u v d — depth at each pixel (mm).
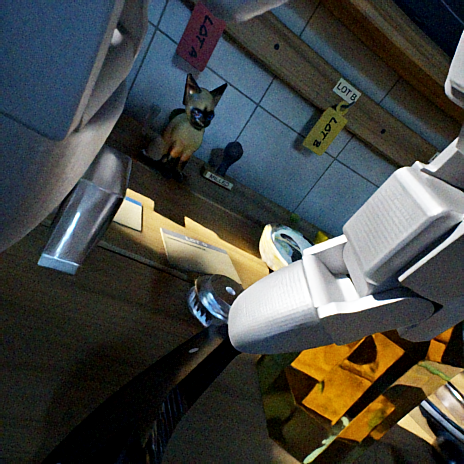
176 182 459
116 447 121
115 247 260
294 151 676
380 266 80
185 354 180
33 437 139
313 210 749
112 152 227
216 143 646
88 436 128
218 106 615
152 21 546
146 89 587
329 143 626
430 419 305
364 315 87
